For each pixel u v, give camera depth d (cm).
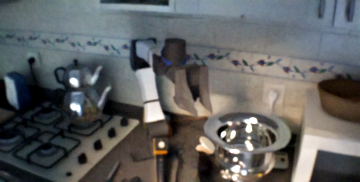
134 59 112.3
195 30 124.1
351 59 105.7
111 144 124.8
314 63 111.5
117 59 143.1
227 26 118.7
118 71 145.4
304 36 109.3
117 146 124.7
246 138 101.4
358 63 105.2
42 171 106.6
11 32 163.4
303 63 113.1
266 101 121.6
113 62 144.6
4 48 170.4
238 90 127.0
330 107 90.3
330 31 105.1
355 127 84.9
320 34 106.9
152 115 112.6
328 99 89.5
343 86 100.0
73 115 128.8
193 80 79.4
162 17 127.2
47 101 159.0
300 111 120.4
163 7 90.0
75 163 112.1
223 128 96.0
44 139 126.7
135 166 112.7
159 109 114.1
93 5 137.0
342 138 80.0
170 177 107.1
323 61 110.0
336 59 107.9
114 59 143.7
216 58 125.3
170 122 130.4
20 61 168.8
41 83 168.6
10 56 170.8
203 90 78.1
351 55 105.2
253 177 85.3
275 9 78.8
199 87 80.6
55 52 155.9
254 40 116.9
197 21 122.4
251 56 119.7
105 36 140.8
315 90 110.6
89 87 130.7
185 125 141.0
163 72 90.7
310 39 108.9
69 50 151.9
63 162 112.3
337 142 79.8
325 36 106.5
